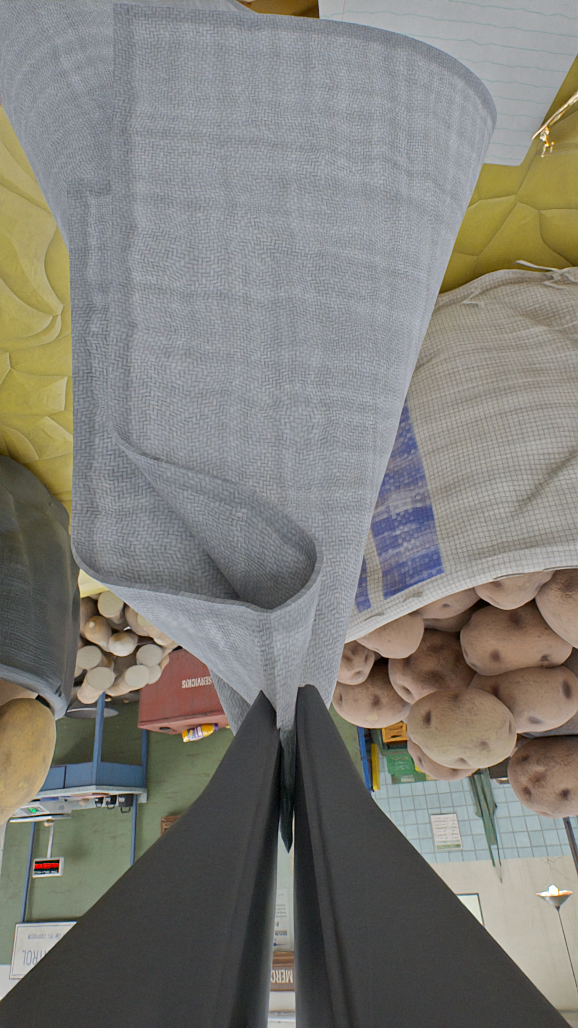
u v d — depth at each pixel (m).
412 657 0.443
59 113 0.140
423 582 0.329
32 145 0.147
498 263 0.426
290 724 0.076
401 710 0.479
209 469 0.104
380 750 7.008
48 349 0.470
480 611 0.400
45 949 3.867
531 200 0.383
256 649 0.075
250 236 0.114
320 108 0.121
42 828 4.292
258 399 0.109
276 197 0.116
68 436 0.570
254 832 0.055
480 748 0.360
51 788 3.752
